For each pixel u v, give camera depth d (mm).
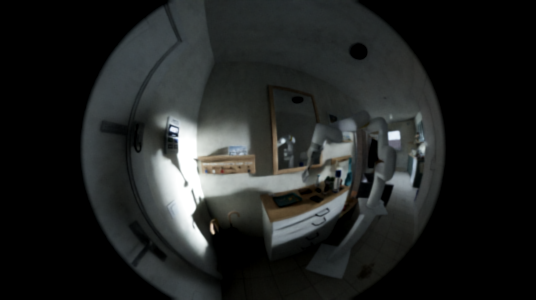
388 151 151
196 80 461
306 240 468
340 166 990
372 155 1226
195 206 470
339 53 341
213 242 445
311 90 908
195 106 573
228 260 376
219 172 680
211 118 684
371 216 164
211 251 321
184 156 472
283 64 805
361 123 272
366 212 193
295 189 797
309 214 454
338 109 1018
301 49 492
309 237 473
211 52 454
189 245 179
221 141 703
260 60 743
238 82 729
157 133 222
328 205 494
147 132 158
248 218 730
